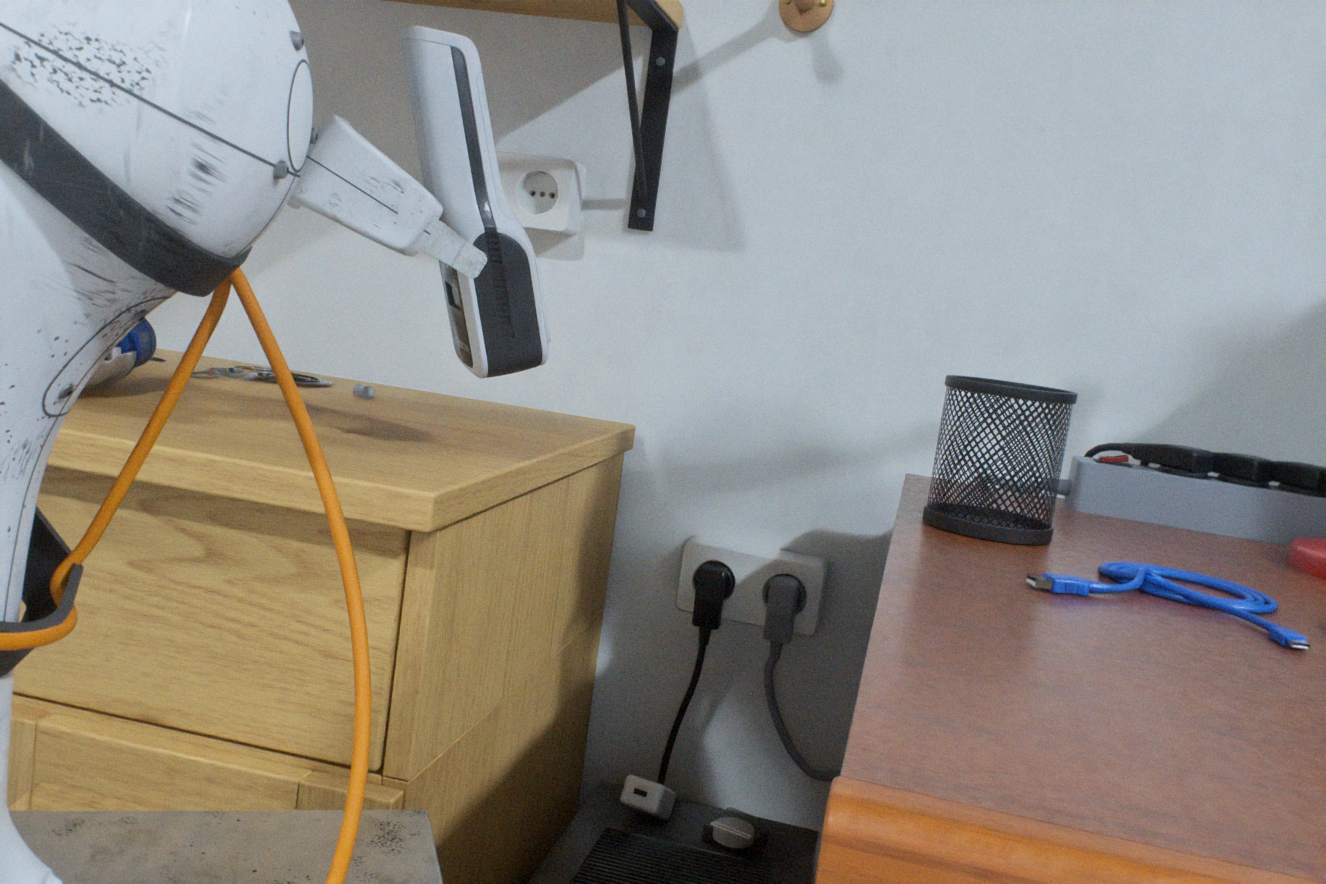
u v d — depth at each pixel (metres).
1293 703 0.508
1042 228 1.088
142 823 0.634
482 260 0.770
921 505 0.903
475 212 0.781
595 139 1.170
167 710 0.788
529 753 1.015
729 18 1.132
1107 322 1.083
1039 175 1.085
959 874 0.334
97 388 0.936
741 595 1.139
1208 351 1.068
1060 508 0.985
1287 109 1.038
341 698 0.760
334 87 1.224
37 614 0.418
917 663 0.489
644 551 1.197
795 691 1.176
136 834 0.622
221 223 0.346
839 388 1.140
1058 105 1.076
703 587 1.125
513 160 1.150
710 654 1.191
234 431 0.824
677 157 1.154
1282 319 1.053
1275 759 0.433
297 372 1.226
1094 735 0.431
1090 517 0.958
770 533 1.167
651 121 1.151
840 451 1.145
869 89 1.110
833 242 1.129
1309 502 0.945
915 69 1.100
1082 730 0.435
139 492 0.778
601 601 1.179
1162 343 1.075
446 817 0.839
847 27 1.109
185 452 0.734
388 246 0.699
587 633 1.144
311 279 1.248
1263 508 0.952
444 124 0.764
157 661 0.787
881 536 1.144
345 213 0.689
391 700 0.764
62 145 0.314
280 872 0.603
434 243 0.747
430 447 0.866
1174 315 1.071
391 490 0.707
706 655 1.192
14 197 0.318
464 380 1.222
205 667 0.779
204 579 0.774
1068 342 1.092
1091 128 1.072
